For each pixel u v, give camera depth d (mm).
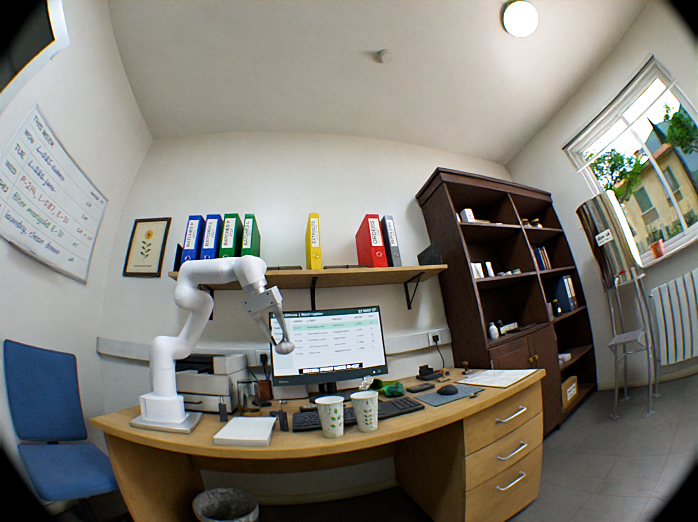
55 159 488
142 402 441
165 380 518
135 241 1173
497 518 401
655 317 773
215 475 786
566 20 693
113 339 888
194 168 1492
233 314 1202
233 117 1567
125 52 707
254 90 1388
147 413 428
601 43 708
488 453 530
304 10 904
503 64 1241
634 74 598
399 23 1030
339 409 542
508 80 1374
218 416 640
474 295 1221
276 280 1142
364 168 1836
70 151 595
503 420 588
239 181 1536
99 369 791
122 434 307
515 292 1611
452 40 1121
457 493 490
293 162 1704
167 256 1215
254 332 1195
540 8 699
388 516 680
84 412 523
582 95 1243
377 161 1904
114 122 928
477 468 503
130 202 1260
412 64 1329
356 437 501
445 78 1432
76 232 737
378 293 1453
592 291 1433
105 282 1014
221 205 1434
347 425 592
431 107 1707
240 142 1676
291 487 866
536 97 1482
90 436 475
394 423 572
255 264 659
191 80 1152
